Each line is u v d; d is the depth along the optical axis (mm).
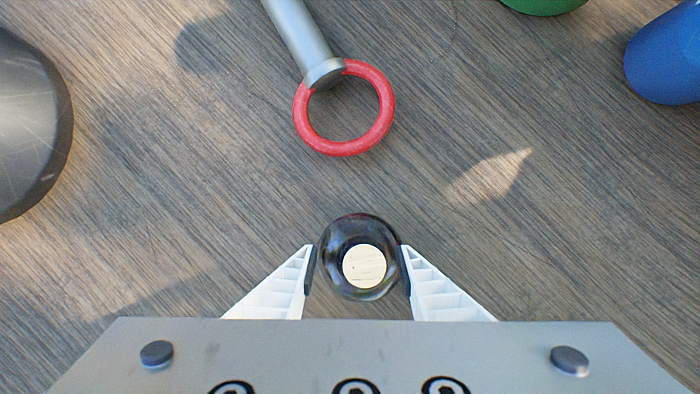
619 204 243
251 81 253
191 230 247
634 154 246
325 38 255
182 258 246
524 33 253
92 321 244
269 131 251
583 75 250
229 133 251
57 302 245
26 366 242
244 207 247
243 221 247
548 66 251
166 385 71
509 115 249
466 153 247
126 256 246
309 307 242
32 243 248
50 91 238
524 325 86
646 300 239
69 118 249
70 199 250
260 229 246
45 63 247
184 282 244
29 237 248
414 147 248
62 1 260
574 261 241
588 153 246
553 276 241
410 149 248
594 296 239
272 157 249
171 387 71
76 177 251
